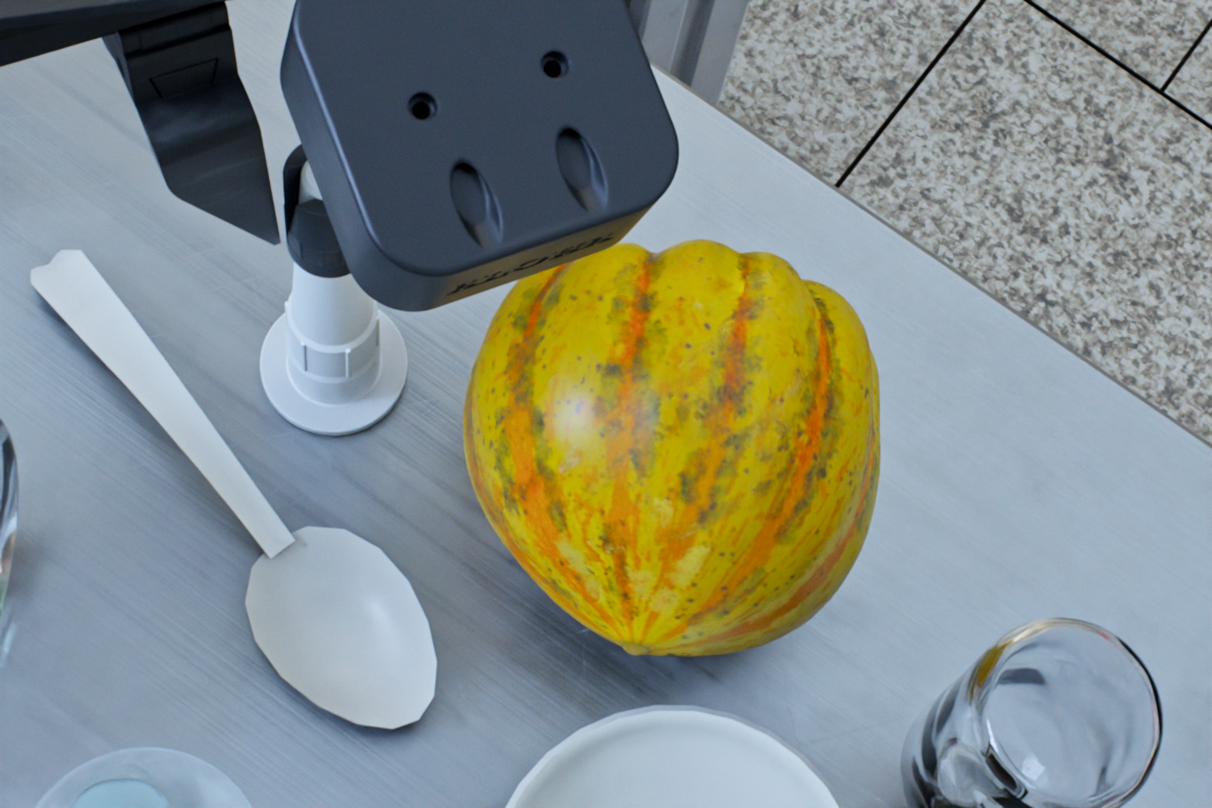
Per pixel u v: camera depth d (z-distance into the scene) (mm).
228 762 505
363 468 534
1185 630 546
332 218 325
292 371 529
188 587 518
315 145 318
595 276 466
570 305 464
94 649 511
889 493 549
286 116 565
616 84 316
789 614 481
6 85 558
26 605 512
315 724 511
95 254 545
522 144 311
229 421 534
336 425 534
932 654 536
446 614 524
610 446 453
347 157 305
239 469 516
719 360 455
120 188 552
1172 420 568
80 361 535
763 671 529
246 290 547
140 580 518
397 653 515
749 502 455
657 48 816
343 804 505
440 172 307
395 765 510
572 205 311
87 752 502
